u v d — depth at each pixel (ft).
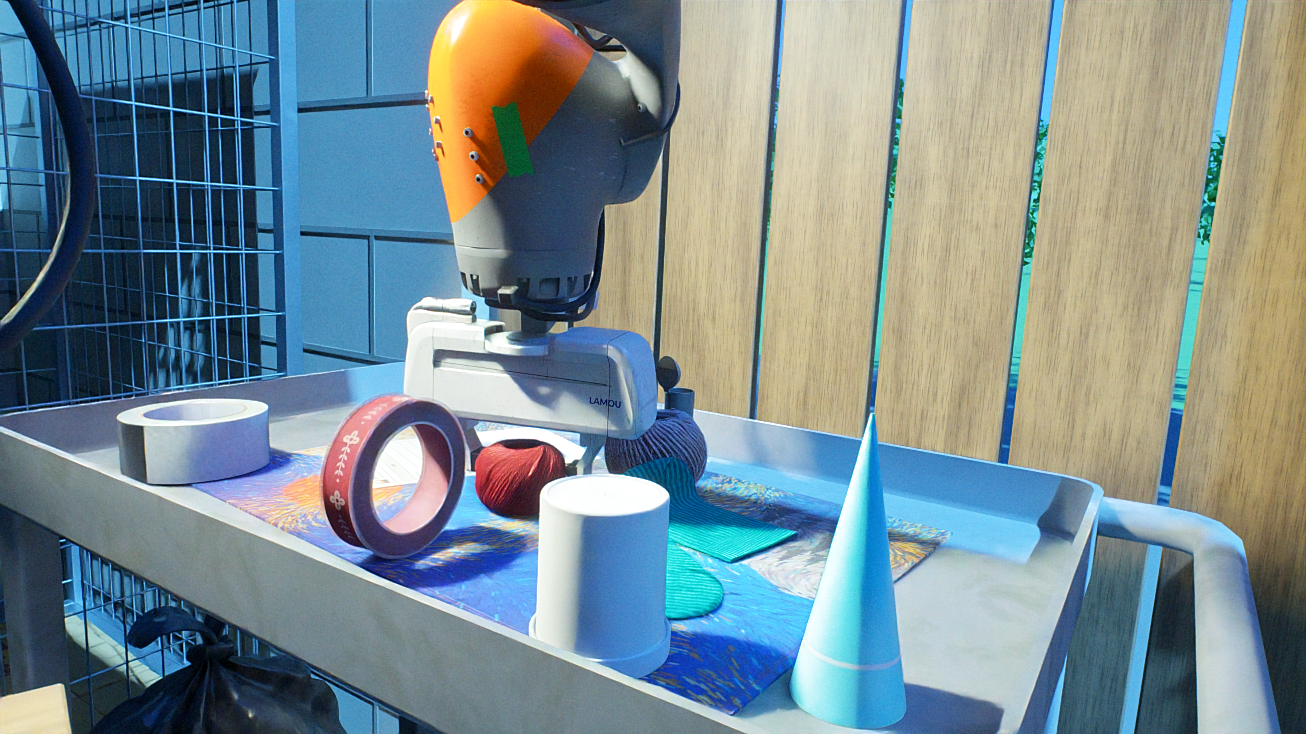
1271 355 2.376
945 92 2.782
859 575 1.224
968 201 2.780
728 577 1.720
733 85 3.205
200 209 5.068
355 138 4.208
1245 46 2.331
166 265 5.088
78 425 2.369
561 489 1.377
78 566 6.246
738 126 3.213
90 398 3.669
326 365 4.548
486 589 1.611
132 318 5.686
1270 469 2.407
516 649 1.136
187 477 2.147
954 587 1.740
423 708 1.262
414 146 3.979
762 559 1.826
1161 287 2.505
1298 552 2.392
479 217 1.822
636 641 1.309
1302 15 2.256
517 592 1.604
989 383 2.808
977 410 2.839
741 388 3.333
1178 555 2.558
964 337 2.836
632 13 1.479
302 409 2.977
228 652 3.542
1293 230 2.318
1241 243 2.385
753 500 2.234
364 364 4.368
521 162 1.757
